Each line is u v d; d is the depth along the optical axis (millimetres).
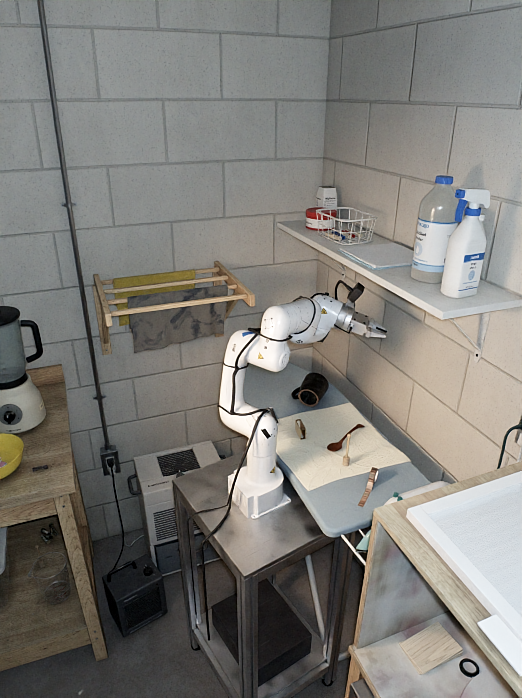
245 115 1762
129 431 2132
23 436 1599
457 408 1452
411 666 1012
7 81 1462
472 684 958
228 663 1659
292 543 1292
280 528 1337
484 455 1377
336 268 1982
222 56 1652
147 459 2081
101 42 1509
